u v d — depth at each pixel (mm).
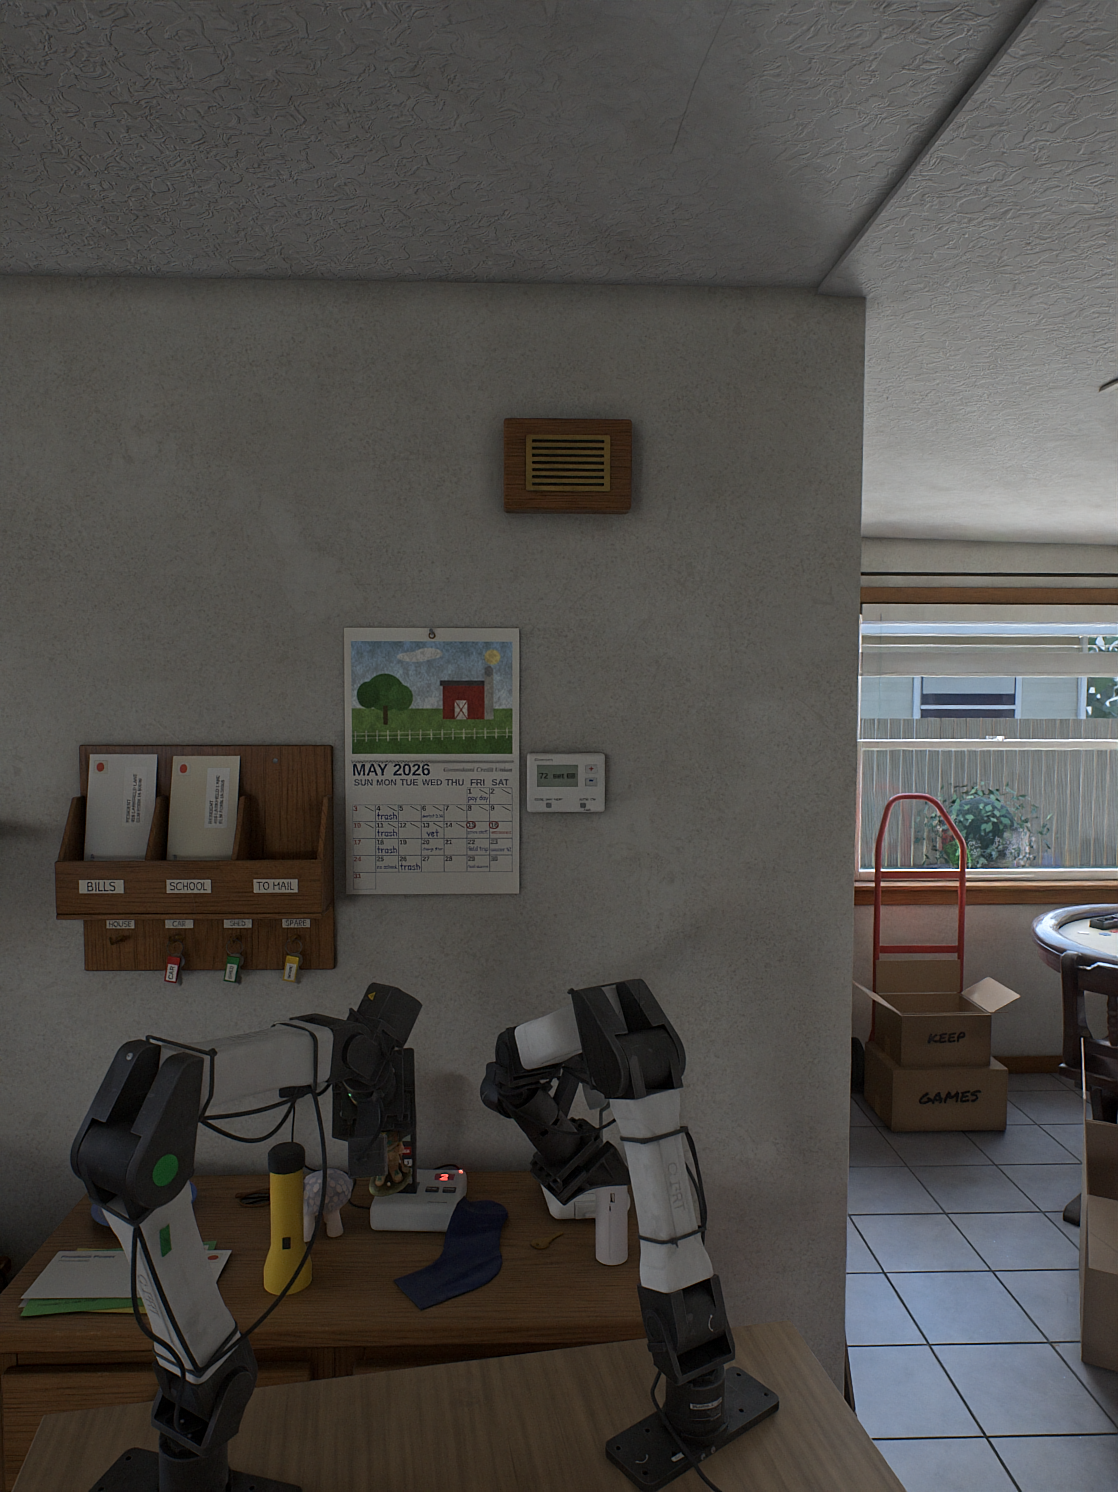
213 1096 935
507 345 1591
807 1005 1669
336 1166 1659
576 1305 1294
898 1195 3258
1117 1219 2353
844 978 1669
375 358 1585
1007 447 2559
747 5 932
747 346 1603
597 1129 1226
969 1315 2642
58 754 1605
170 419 1580
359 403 1589
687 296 1595
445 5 933
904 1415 2281
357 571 1604
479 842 1628
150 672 1602
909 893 4208
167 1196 873
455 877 1630
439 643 1610
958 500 3282
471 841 1628
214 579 1597
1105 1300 2432
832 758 1646
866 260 1468
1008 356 1869
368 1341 1251
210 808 1585
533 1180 1618
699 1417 1029
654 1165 1077
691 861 1649
